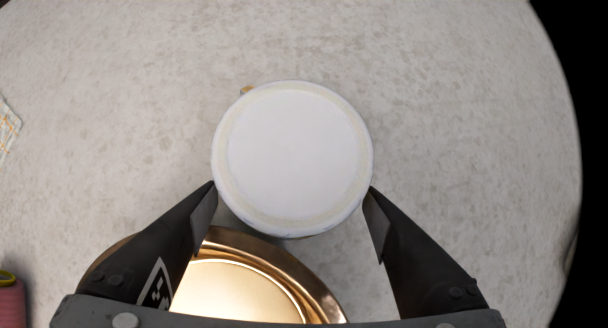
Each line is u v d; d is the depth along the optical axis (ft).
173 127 0.787
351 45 0.782
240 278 0.693
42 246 0.770
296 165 0.455
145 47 0.854
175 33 0.851
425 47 0.759
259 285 0.685
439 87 0.731
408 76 0.747
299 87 0.473
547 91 0.678
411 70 0.750
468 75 0.728
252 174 0.459
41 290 0.744
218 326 0.174
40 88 0.888
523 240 0.613
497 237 0.632
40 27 0.972
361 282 0.665
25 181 0.820
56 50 0.916
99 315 0.175
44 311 0.731
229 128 0.472
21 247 0.779
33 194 0.807
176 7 0.875
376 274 0.664
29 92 0.894
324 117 0.464
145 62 0.841
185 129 0.782
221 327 0.173
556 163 0.629
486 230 0.641
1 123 0.869
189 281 0.703
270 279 0.688
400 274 0.307
